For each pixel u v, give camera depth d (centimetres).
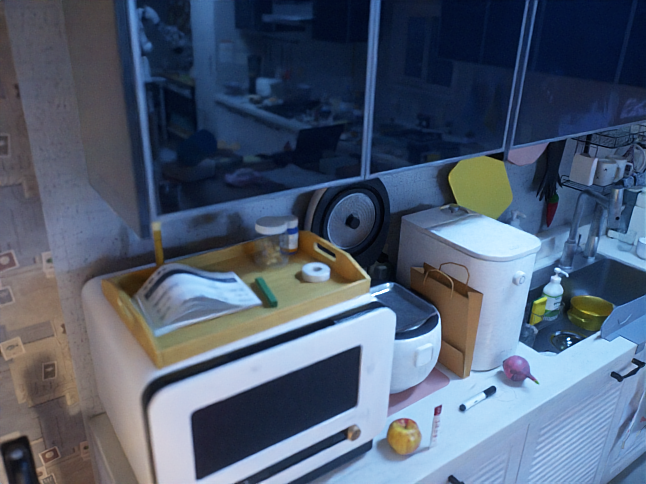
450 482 133.8
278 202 147.3
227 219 139.9
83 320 127.0
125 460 124.8
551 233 228.8
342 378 123.0
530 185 213.8
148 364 92.0
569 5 135.2
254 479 105.8
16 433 127.5
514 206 212.5
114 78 84.2
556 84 143.4
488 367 157.0
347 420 115.5
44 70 104.9
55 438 133.7
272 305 107.4
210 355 94.6
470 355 152.9
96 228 121.3
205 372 90.9
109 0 78.0
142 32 80.5
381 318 110.0
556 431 164.8
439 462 126.7
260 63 93.0
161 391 86.5
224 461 100.8
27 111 105.6
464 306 144.3
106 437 130.9
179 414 89.3
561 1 132.9
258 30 90.8
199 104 89.4
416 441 125.7
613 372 173.1
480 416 141.0
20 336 120.1
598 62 151.0
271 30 92.1
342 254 119.0
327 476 122.2
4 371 120.8
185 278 105.7
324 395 126.1
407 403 144.4
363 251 159.6
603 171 215.1
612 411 188.2
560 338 216.1
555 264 224.9
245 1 87.8
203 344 94.0
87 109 103.2
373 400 118.2
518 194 211.2
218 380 91.5
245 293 110.5
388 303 149.8
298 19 94.3
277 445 106.0
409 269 167.4
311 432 110.1
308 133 103.7
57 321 123.8
